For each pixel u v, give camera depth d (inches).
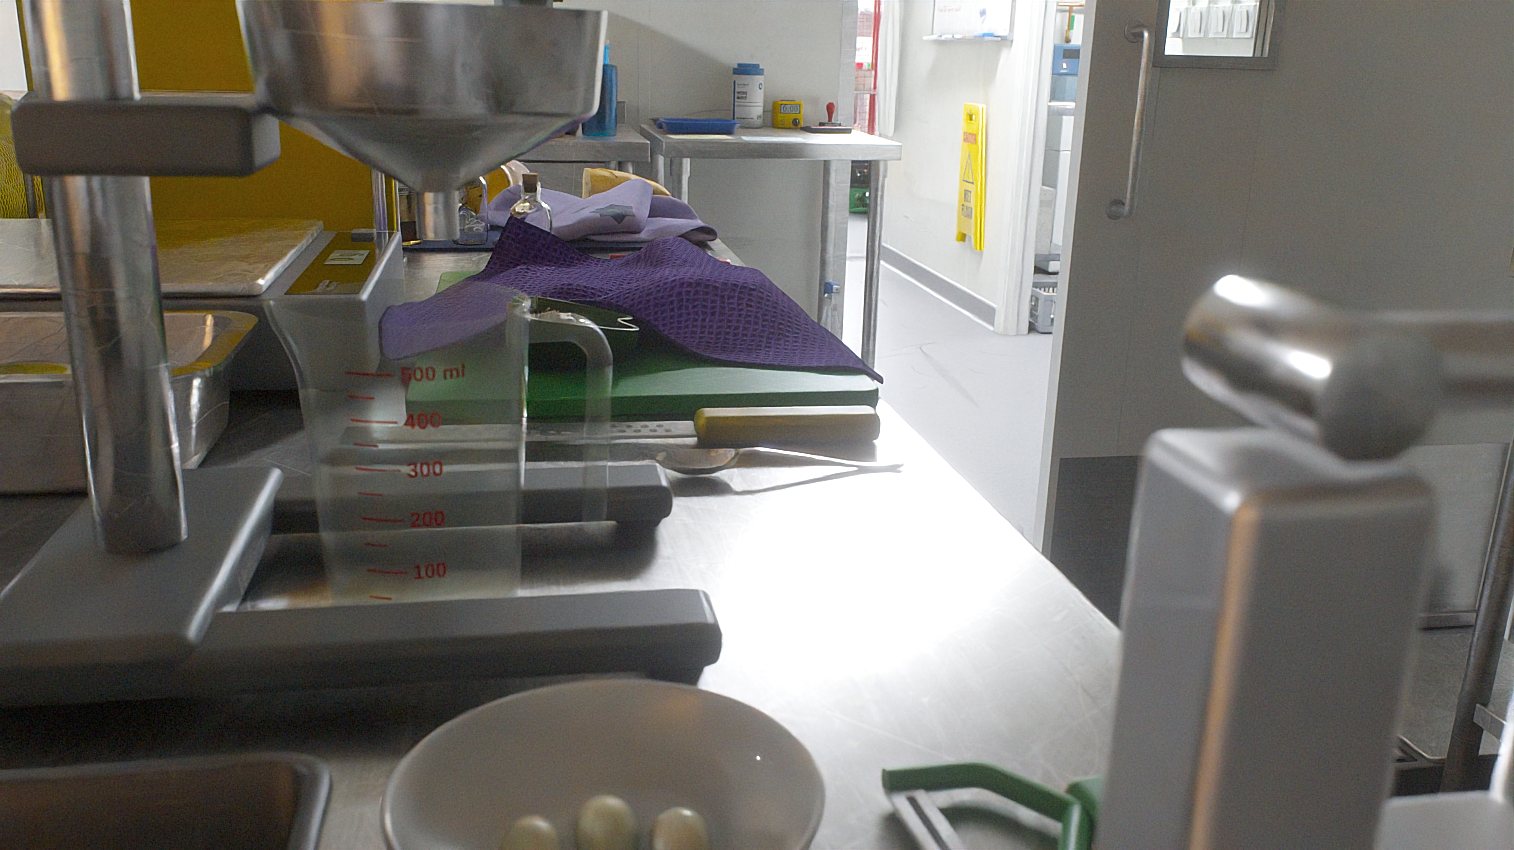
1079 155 86.60
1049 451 92.90
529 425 29.07
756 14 138.06
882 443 29.57
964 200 216.58
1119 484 94.35
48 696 16.53
